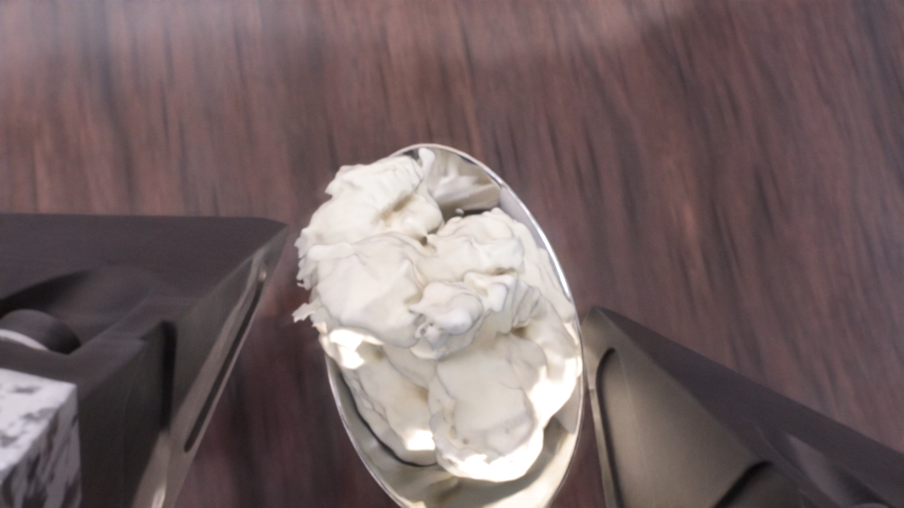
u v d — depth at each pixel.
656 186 0.129
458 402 0.083
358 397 0.102
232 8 0.126
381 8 0.130
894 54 0.143
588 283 0.123
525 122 0.129
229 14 0.126
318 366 0.114
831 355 0.126
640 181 0.129
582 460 0.116
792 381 0.124
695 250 0.127
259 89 0.124
